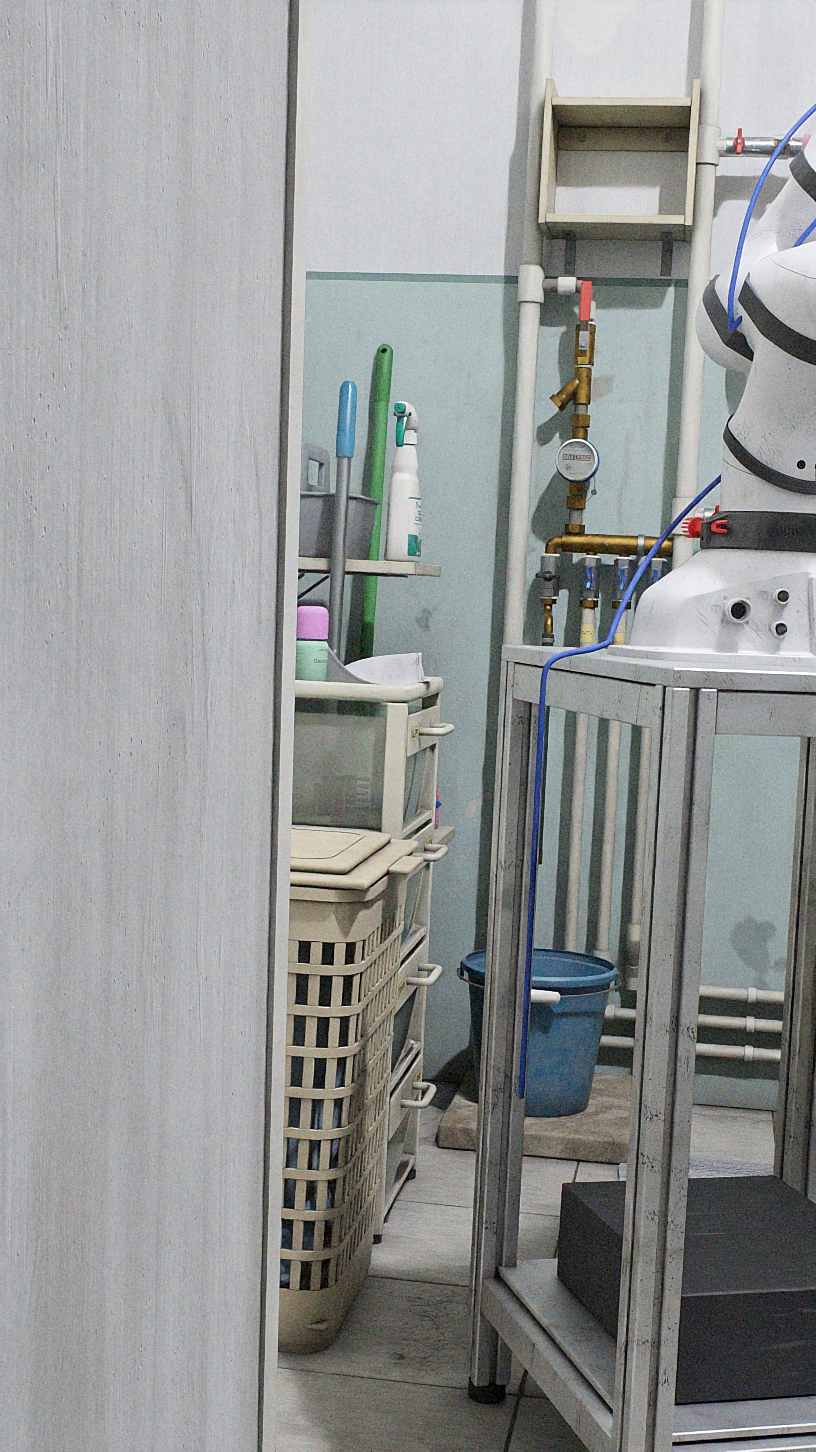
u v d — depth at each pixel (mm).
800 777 2094
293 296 742
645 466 3227
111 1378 573
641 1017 1601
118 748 556
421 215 3261
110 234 531
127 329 550
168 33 578
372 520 3097
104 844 547
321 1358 2128
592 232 3151
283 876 767
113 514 543
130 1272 588
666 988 1577
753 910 3246
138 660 572
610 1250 1852
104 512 535
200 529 635
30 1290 500
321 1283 2240
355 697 2460
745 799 3236
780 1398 1719
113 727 551
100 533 533
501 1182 2018
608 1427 1667
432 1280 2386
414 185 3260
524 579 3213
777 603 1753
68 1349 532
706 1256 1787
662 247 3197
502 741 1995
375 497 3258
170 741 609
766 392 1751
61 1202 522
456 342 3265
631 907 3223
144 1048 594
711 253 3187
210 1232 684
